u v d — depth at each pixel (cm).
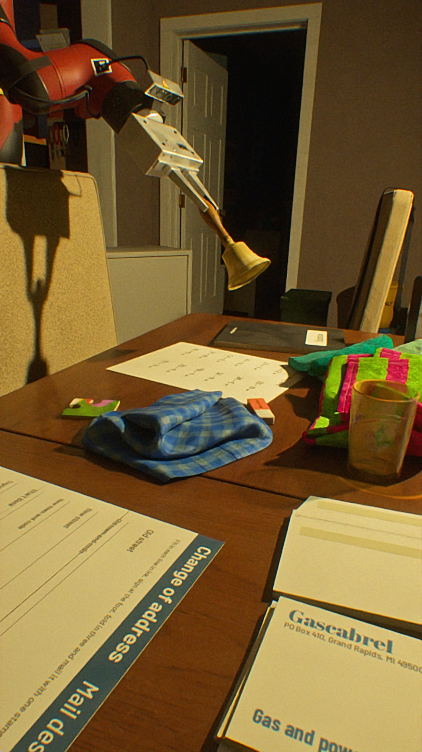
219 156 418.4
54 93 82.0
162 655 30.7
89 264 105.5
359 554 39.2
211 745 25.7
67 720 26.5
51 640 31.3
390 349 72.4
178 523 43.4
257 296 487.1
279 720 26.0
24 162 237.6
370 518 44.8
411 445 53.9
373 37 280.0
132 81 85.2
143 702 27.8
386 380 65.6
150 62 327.5
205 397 65.8
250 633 32.5
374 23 278.0
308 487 49.6
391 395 53.8
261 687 27.8
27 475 50.0
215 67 380.6
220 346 97.6
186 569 37.8
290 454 56.1
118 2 286.8
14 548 39.4
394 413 54.5
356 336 109.3
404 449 54.7
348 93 292.5
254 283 475.3
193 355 91.0
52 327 95.9
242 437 57.7
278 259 567.5
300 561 38.2
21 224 87.1
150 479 50.1
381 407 55.0
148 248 295.8
